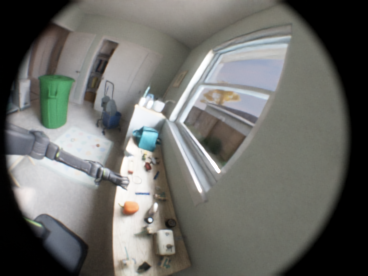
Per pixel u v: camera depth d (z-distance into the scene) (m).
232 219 0.225
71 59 0.858
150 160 0.818
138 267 0.112
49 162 0.399
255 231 0.133
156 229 0.333
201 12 0.557
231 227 0.208
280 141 0.188
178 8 0.571
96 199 0.617
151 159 0.825
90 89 2.154
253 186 0.226
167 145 0.983
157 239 0.252
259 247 0.083
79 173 0.676
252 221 0.164
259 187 0.206
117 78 1.808
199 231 0.301
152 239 0.271
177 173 0.654
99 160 1.035
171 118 1.223
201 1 0.345
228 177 0.328
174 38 1.591
